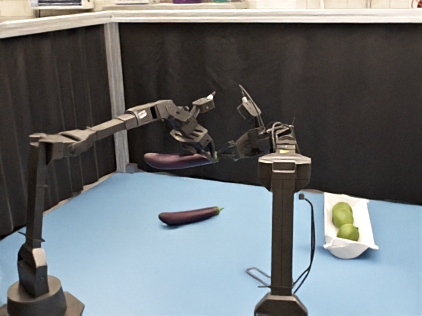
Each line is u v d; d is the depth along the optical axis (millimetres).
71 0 3269
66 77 1965
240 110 1390
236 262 1542
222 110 2089
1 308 1260
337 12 1760
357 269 1486
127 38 2159
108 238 1711
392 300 1340
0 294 1418
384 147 1889
